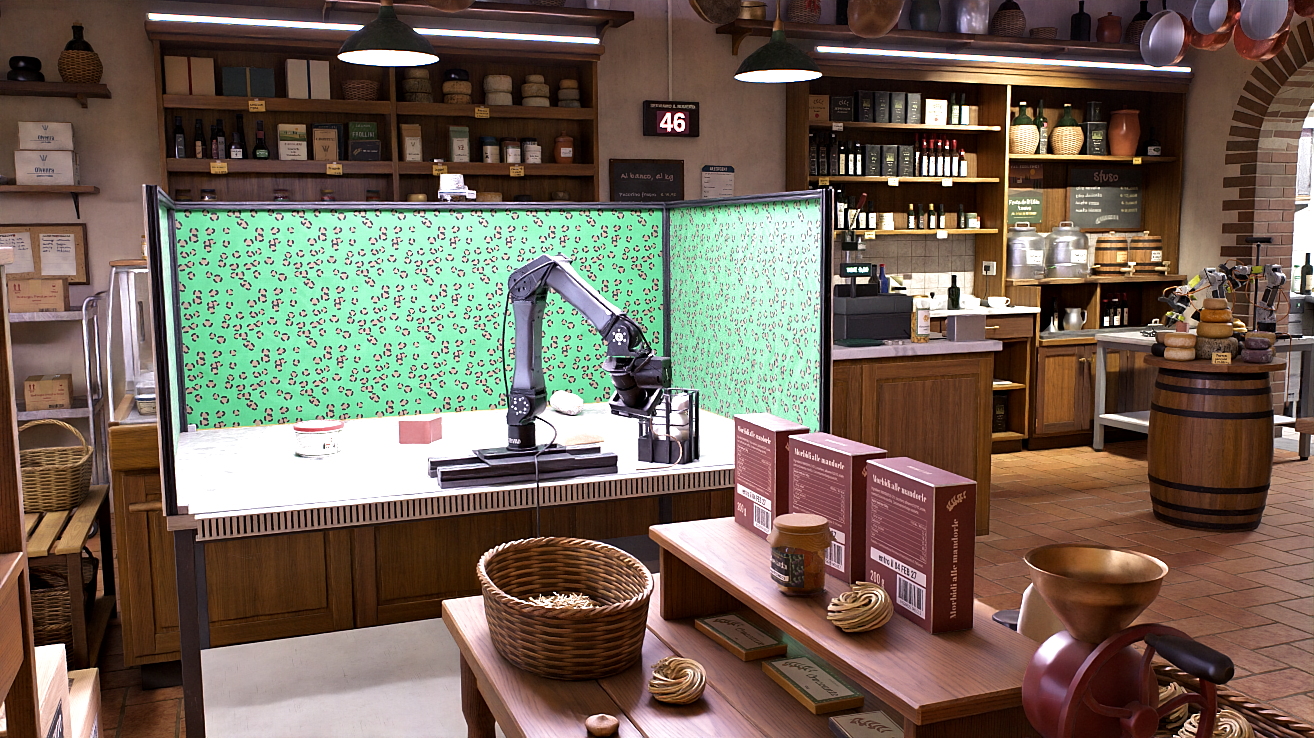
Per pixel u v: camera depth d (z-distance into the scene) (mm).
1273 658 3564
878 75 6571
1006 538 4987
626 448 2760
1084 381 6979
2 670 1280
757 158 6691
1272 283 6393
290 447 2795
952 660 1167
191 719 2197
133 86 5450
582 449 2566
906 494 1278
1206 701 961
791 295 2795
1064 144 7232
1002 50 7220
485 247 3322
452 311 3306
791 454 1530
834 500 1439
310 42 5467
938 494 1225
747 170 6676
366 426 3094
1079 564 1031
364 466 2575
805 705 1385
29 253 5351
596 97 6036
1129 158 7363
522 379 2418
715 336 3234
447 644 3125
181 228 3013
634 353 2304
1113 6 7517
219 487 2372
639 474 2473
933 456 4524
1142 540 4928
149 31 5191
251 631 3438
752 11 6341
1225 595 4178
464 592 3674
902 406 4445
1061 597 949
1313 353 6525
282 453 2718
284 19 5664
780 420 1656
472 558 3668
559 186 6259
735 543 1616
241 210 3063
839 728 1296
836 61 6445
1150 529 5108
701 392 3350
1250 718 1264
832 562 1452
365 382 3235
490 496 2332
